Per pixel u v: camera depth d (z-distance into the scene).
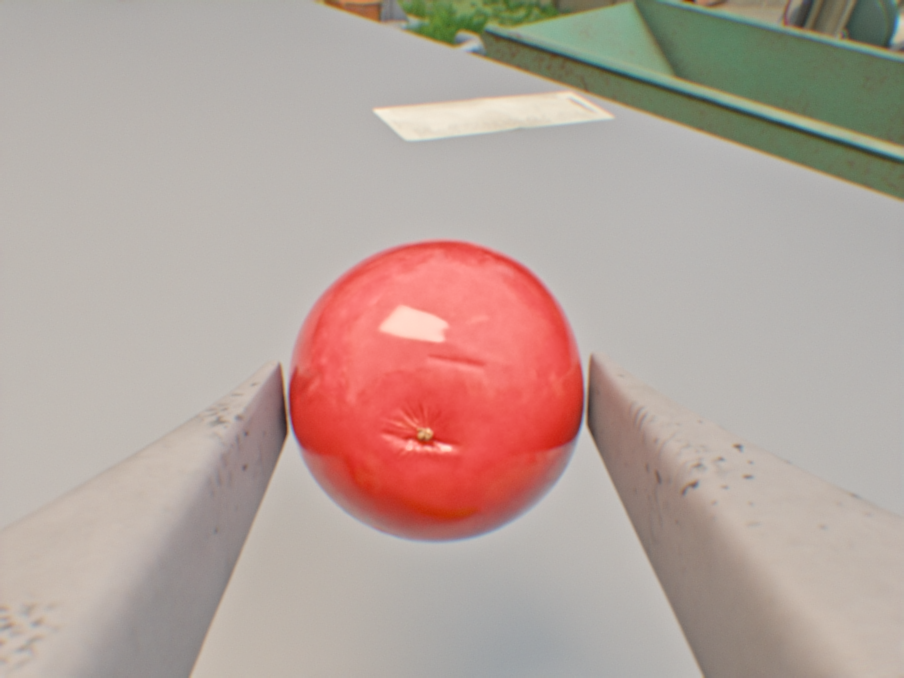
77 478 0.272
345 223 0.458
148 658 0.076
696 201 0.539
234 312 0.369
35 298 0.363
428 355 0.119
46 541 0.079
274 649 0.225
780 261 0.472
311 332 0.132
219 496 0.102
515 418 0.121
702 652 0.086
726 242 0.487
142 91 0.620
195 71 0.677
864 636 0.062
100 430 0.293
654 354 0.373
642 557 0.267
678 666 0.233
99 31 0.755
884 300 0.443
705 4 5.003
